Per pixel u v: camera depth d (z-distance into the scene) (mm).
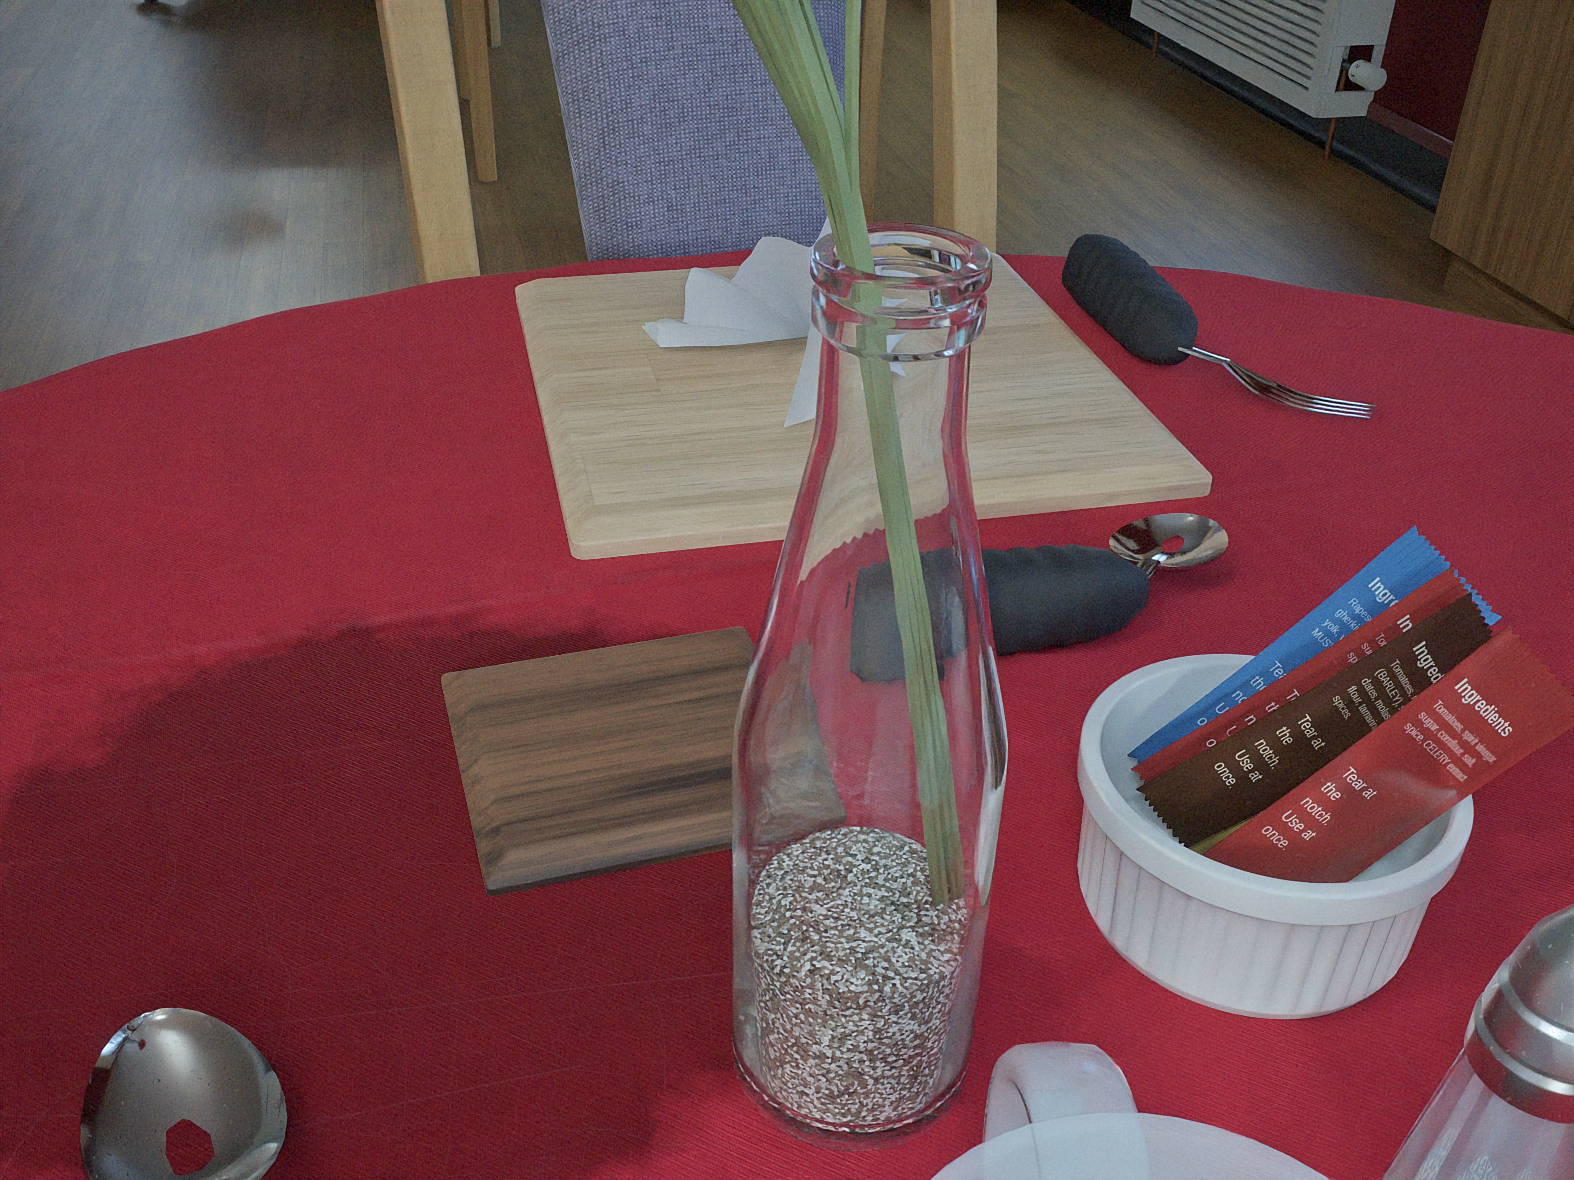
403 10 984
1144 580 502
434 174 1022
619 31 1030
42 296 2668
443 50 1000
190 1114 343
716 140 1076
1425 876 349
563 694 464
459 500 579
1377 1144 343
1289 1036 368
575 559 545
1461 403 668
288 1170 331
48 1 4555
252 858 413
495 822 416
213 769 444
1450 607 362
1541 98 2450
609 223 1081
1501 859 422
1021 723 470
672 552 550
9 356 2457
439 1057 358
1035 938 394
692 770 435
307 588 525
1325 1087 356
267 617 510
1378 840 371
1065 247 2979
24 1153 334
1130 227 3083
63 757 447
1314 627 385
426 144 1014
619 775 432
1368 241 3041
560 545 553
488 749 441
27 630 501
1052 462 588
